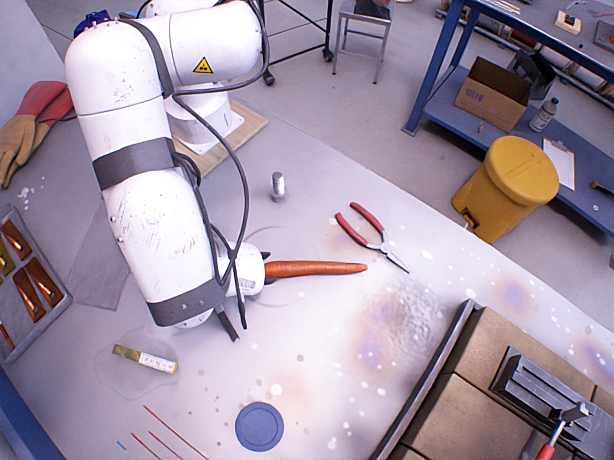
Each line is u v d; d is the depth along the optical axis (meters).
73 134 0.676
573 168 1.519
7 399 0.388
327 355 0.475
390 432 0.411
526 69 1.932
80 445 0.399
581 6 1.123
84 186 0.608
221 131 0.629
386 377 0.460
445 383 0.399
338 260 0.544
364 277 0.531
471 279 0.531
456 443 0.358
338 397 0.447
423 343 0.483
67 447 0.395
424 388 0.425
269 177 0.619
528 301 0.512
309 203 0.594
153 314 0.297
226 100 0.598
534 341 0.416
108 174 0.256
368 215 0.570
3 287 0.502
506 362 0.396
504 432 0.361
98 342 0.472
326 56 2.068
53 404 0.422
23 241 0.540
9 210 0.572
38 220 0.571
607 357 0.460
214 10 0.288
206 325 0.492
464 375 0.398
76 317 0.489
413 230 0.572
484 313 0.436
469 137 1.592
